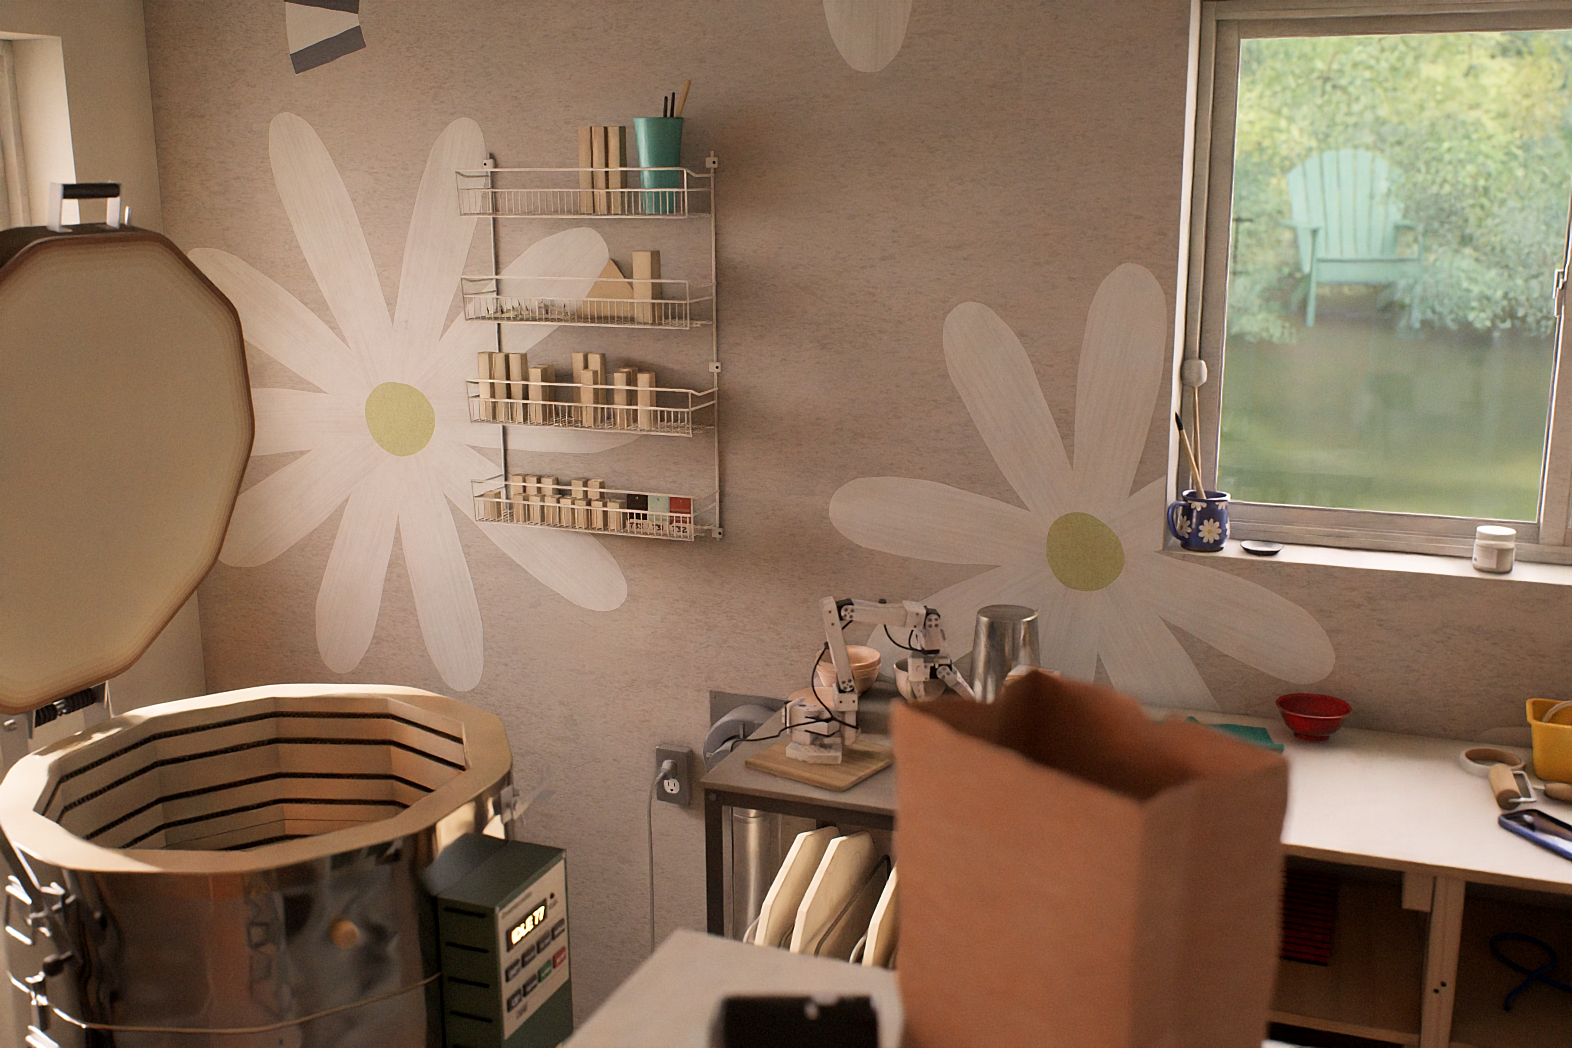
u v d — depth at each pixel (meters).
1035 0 2.524
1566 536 2.525
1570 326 2.457
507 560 3.124
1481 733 2.513
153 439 2.408
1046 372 2.647
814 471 2.841
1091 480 2.658
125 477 2.374
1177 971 1.099
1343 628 2.558
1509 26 2.423
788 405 2.832
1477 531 2.494
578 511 2.915
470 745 2.363
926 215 2.665
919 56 2.611
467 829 2.162
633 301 2.766
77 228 2.198
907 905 1.240
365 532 3.237
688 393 2.900
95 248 2.188
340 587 3.291
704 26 2.737
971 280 2.660
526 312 2.906
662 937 3.182
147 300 2.312
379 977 2.065
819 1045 1.248
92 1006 1.998
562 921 2.246
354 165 3.058
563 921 2.249
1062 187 2.572
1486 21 2.433
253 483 3.318
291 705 2.592
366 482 3.209
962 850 1.164
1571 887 2.023
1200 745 1.167
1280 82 9.946
